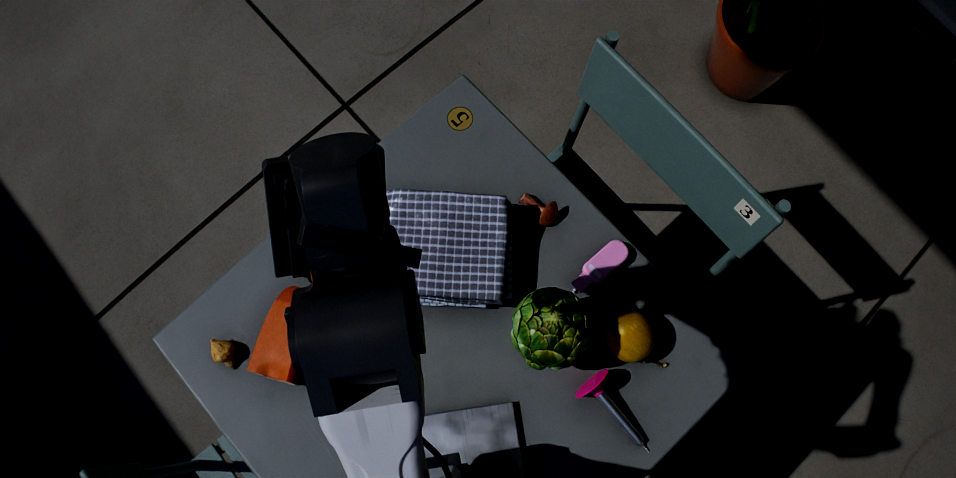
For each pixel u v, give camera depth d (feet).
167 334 3.345
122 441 5.516
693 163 3.548
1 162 6.120
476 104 3.691
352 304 1.454
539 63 6.473
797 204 6.185
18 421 5.521
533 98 6.380
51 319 5.757
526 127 6.305
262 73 6.393
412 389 1.463
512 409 3.259
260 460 3.207
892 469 5.598
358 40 6.496
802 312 5.933
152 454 5.499
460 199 3.296
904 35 5.549
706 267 6.016
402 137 3.634
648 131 3.677
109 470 3.104
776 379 5.782
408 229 3.282
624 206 4.556
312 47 6.469
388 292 1.472
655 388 3.338
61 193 6.054
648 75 6.471
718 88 6.422
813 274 6.022
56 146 6.171
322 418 1.467
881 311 5.948
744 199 3.406
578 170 4.612
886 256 6.081
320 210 1.487
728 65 5.963
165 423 5.568
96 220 5.997
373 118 6.295
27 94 6.305
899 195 6.236
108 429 5.537
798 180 6.244
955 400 5.756
